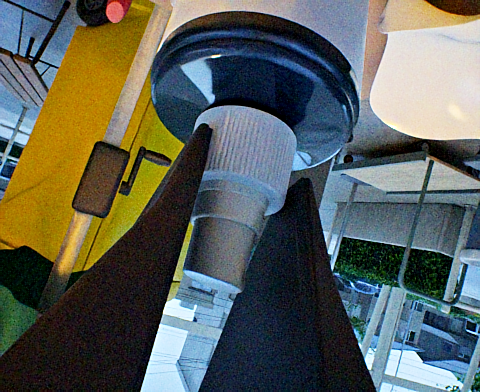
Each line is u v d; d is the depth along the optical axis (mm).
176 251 69
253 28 86
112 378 52
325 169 2431
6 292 626
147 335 58
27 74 2029
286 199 106
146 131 1493
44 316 52
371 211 4326
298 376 76
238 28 86
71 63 1706
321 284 84
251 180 90
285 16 88
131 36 1653
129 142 1501
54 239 1511
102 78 1644
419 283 3508
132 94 851
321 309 80
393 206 4018
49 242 1514
